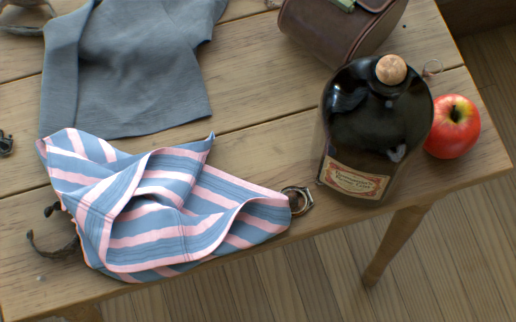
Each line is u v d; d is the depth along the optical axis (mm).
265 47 936
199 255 820
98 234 804
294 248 1492
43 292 826
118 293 837
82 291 827
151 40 904
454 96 854
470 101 855
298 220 860
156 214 814
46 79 897
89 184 846
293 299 1457
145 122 895
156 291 1457
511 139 1582
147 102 904
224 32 942
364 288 1467
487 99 1614
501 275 1481
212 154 886
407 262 1487
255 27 946
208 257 830
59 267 836
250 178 876
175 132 894
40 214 856
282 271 1476
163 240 809
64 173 834
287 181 876
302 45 903
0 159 878
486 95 1617
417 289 1468
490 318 1451
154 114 898
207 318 1441
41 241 846
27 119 897
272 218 836
